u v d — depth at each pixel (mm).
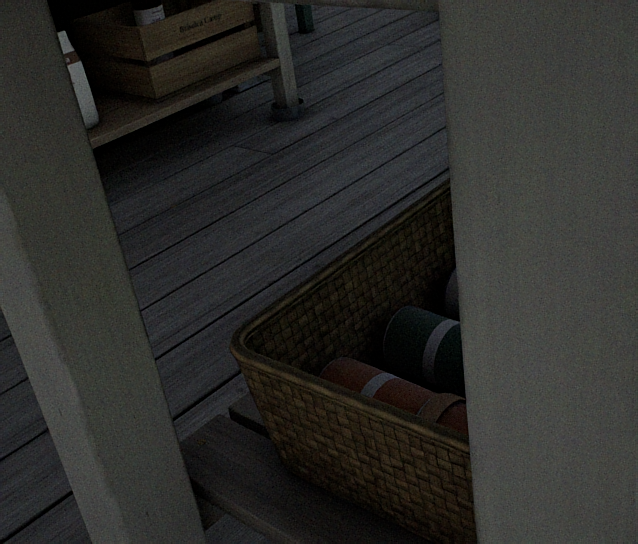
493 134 260
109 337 613
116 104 2039
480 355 308
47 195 550
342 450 640
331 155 2006
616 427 281
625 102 227
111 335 614
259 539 1011
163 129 2340
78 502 713
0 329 1530
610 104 230
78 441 643
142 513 681
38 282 561
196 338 1409
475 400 321
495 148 262
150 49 1944
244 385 1277
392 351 782
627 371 268
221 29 2075
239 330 684
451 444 541
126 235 1792
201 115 2395
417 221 838
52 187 551
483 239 282
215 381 1297
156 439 672
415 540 644
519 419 310
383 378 711
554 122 244
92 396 616
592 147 240
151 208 1894
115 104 2040
